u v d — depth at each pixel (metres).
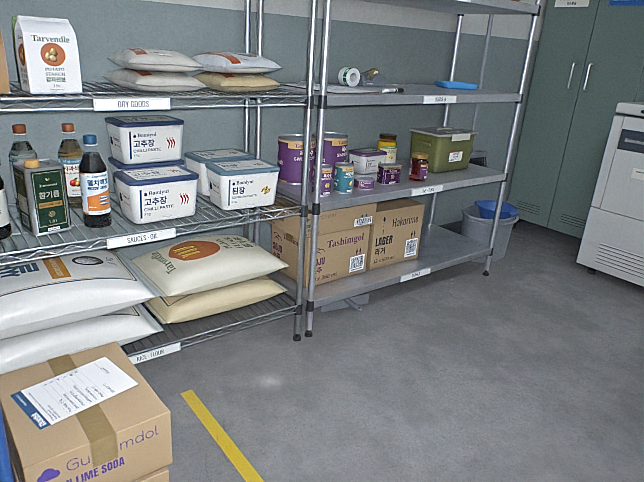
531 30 2.317
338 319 2.212
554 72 3.057
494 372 1.914
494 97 2.293
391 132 2.617
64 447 0.961
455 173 2.471
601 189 2.687
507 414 1.694
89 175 1.430
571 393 1.822
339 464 1.447
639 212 2.560
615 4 2.736
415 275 2.354
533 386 1.847
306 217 1.858
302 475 1.402
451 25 2.631
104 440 0.992
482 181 2.444
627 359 2.055
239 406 1.649
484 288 2.596
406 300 2.419
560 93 3.050
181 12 1.807
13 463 1.072
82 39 1.649
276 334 2.068
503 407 1.726
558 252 3.147
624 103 2.536
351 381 1.809
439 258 2.509
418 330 2.167
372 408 1.680
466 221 2.878
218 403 1.656
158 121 1.691
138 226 1.964
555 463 1.502
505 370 1.930
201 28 1.867
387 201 2.395
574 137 3.028
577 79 2.958
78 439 0.982
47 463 0.934
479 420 1.658
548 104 3.119
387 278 2.254
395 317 2.259
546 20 3.042
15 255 1.734
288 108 2.200
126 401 1.093
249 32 1.941
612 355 2.076
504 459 1.504
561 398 1.792
